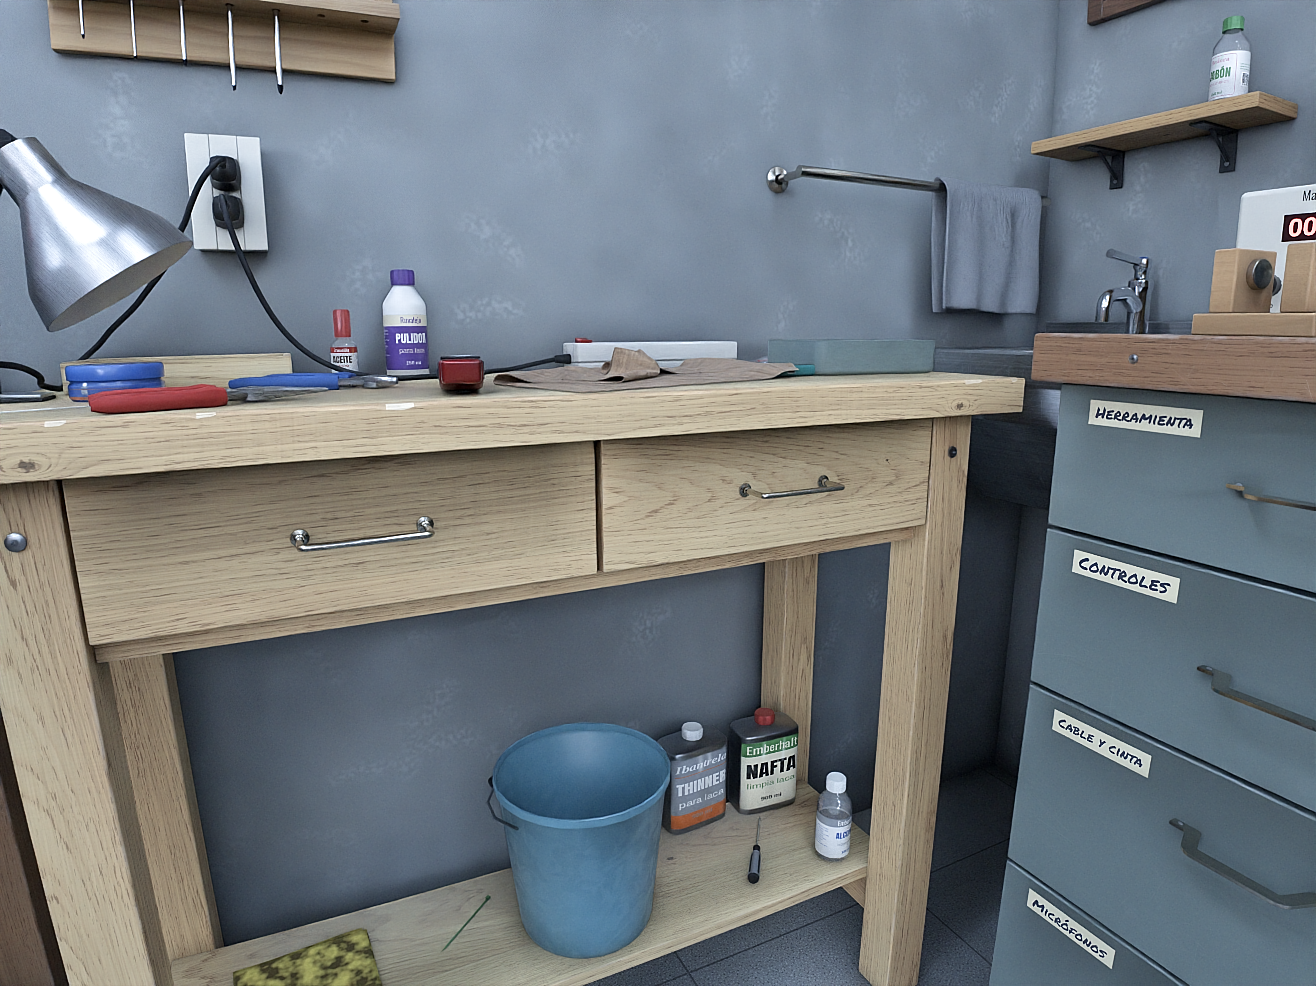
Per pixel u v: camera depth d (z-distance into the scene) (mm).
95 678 549
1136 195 1209
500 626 1049
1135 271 1167
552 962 869
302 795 971
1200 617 603
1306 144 983
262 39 790
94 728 543
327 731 971
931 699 933
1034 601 1468
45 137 734
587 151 980
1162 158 1164
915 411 774
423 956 875
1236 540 573
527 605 1061
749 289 1122
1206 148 1102
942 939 1119
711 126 1049
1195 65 1100
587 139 977
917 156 1212
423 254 917
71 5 711
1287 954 554
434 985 834
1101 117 1247
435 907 954
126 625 541
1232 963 593
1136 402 637
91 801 550
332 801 990
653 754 963
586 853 826
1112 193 1245
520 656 1070
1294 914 549
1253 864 576
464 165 918
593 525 690
